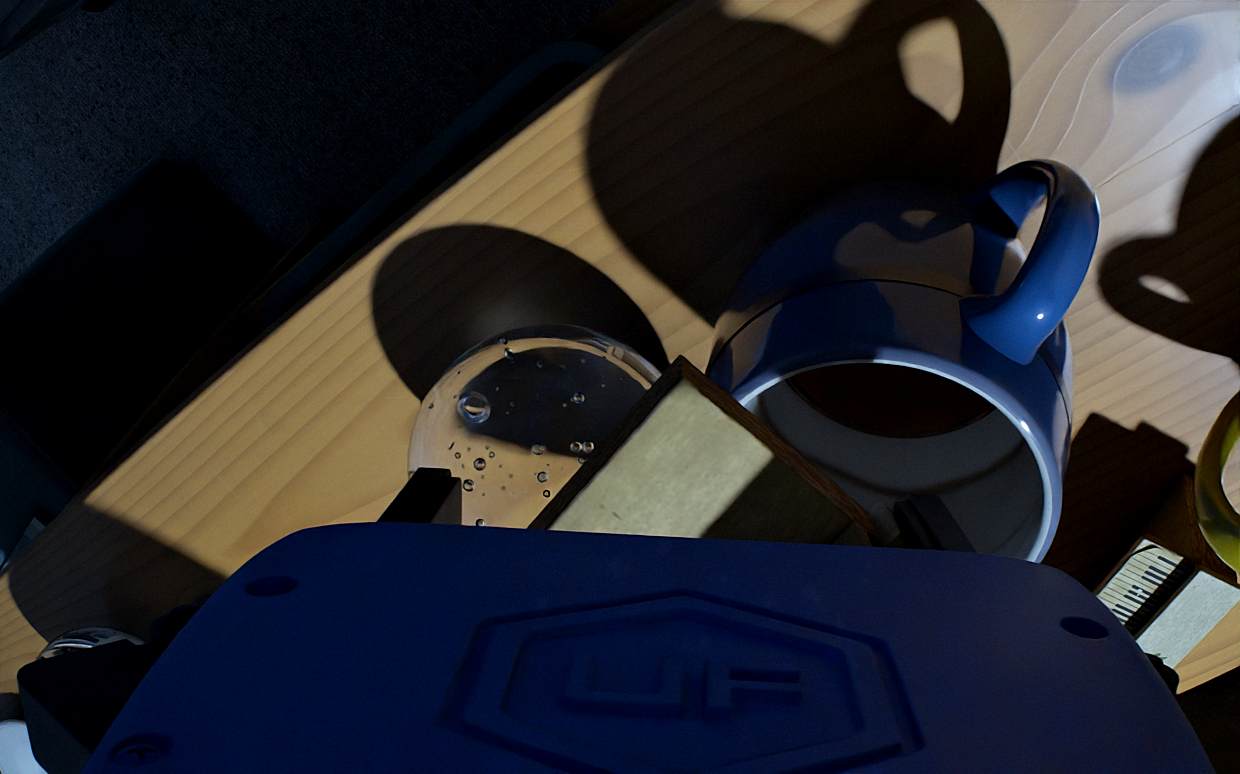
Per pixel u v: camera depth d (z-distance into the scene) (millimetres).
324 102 1089
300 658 101
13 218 1289
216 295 1115
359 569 123
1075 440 329
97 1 1015
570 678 98
